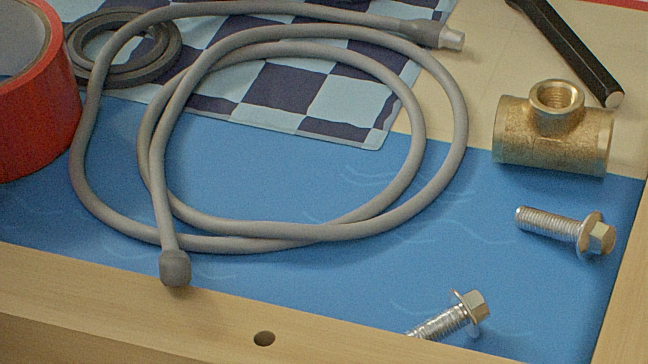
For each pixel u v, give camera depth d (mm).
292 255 665
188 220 672
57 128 702
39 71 675
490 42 783
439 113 740
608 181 702
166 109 729
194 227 678
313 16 792
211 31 787
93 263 601
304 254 666
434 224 681
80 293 588
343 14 786
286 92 750
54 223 679
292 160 714
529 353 623
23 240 670
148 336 572
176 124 733
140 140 711
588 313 640
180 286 592
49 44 690
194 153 717
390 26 778
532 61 771
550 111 670
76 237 672
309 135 726
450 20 797
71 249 666
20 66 750
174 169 708
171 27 778
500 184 701
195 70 743
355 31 776
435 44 771
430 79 760
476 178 704
